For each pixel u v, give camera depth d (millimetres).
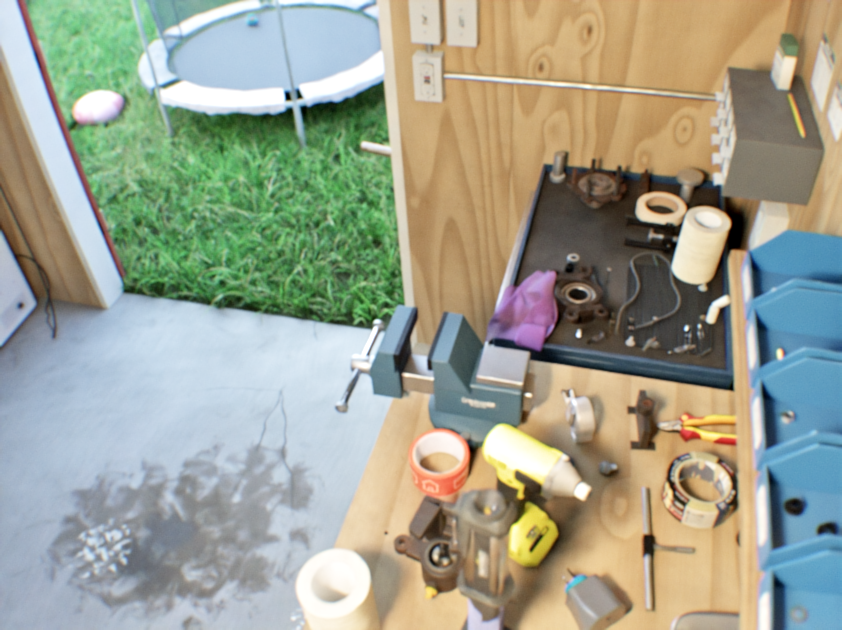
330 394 2494
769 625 594
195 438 2379
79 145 3758
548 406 1260
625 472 1155
